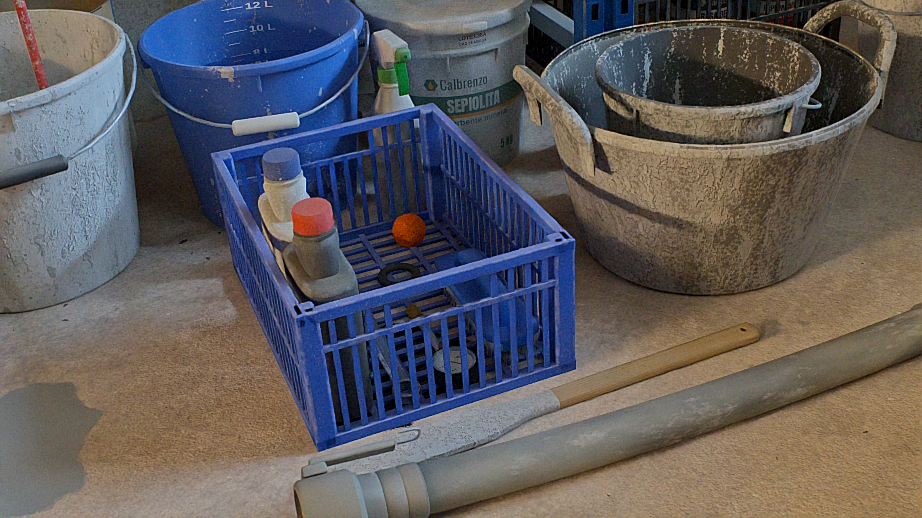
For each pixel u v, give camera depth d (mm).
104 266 1392
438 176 1450
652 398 1141
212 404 1181
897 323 1141
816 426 1087
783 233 1240
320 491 952
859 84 1309
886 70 1285
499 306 1180
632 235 1265
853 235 1389
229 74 1318
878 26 1305
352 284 1057
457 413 1121
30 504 1063
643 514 1001
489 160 1265
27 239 1299
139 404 1189
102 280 1398
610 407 1133
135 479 1086
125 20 1770
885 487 1010
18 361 1273
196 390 1204
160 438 1138
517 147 1640
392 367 1090
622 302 1295
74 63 1479
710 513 996
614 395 1149
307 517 938
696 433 1065
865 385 1136
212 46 1568
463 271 1065
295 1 1562
